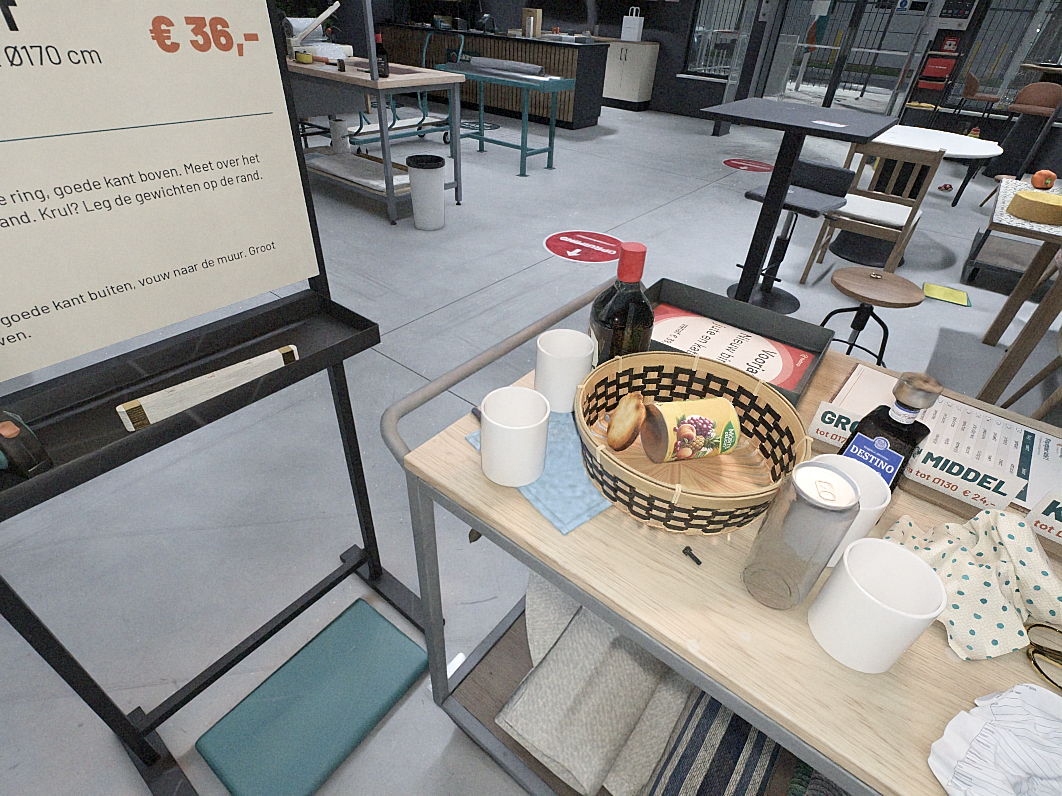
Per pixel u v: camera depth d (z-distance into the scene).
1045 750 0.427
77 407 0.718
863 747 0.446
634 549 0.596
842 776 0.453
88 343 0.702
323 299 0.948
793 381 0.879
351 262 3.207
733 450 0.732
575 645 1.122
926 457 0.676
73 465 0.600
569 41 6.628
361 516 1.318
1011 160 5.798
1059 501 0.607
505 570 1.542
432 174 3.470
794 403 0.780
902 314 3.038
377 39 3.225
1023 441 0.784
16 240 0.606
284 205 0.834
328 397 2.145
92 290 0.682
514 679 1.126
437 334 2.586
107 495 1.685
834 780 0.462
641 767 0.955
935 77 5.872
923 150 2.662
